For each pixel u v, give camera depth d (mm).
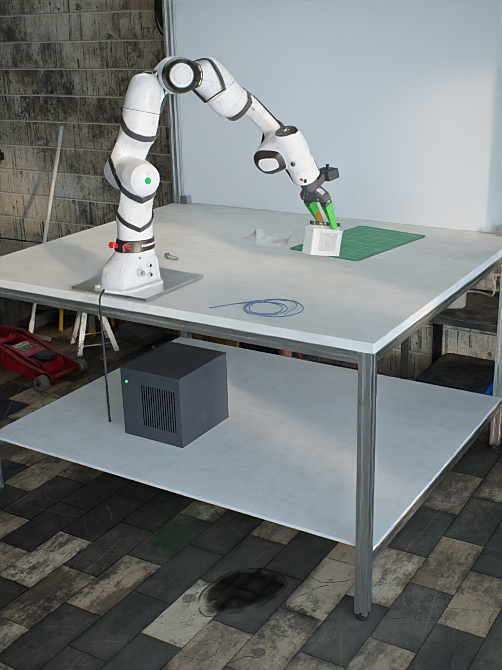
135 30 4527
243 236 3443
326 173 2886
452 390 3600
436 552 2937
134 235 2768
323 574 2841
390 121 3471
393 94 3431
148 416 3225
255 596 2742
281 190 3819
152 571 2881
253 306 2622
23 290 2933
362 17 3403
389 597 2718
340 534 2633
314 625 2604
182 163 4043
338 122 3587
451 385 3752
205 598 2739
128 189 2678
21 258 3223
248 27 3669
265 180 3845
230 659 2474
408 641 2524
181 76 2617
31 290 2913
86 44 4711
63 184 5090
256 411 3463
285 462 3065
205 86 2712
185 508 3246
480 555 2912
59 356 4452
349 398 3554
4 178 5318
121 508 3257
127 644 2545
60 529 3132
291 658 2471
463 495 3276
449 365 3962
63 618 2663
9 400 4208
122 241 2779
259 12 3623
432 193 3469
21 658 2497
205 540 3045
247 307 2614
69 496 3348
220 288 2802
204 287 2817
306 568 2874
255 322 2486
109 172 2764
